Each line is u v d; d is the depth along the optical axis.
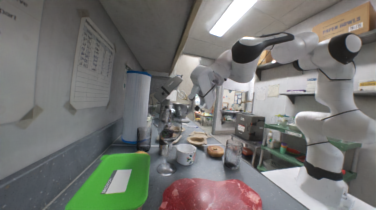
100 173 0.194
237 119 2.131
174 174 0.318
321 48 0.356
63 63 0.211
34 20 0.146
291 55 0.361
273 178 0.489
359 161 0.862
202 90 0.359
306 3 1.154
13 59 0.129
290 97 1.468
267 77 1.988
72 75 0.237
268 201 0.235
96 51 0.318
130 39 0.514
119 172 0.206
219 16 1.614
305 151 1.289
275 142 1.393
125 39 0.516
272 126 1.352
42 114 0.177
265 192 0.263
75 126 0.262
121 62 0.541
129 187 0.173
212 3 1.387
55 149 0.206
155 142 0.545
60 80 0.208
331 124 0.359
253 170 0.364
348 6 0.987
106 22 0.349
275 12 1.366
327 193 0.347
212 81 0.385
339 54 0.314
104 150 0.386
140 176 0.205
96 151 0.331
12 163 0.136
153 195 0.233
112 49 0.421
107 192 0.156
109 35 0.383
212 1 1.354
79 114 0.275
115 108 0.527
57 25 0.185
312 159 0.402
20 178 0.131
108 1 0.287
